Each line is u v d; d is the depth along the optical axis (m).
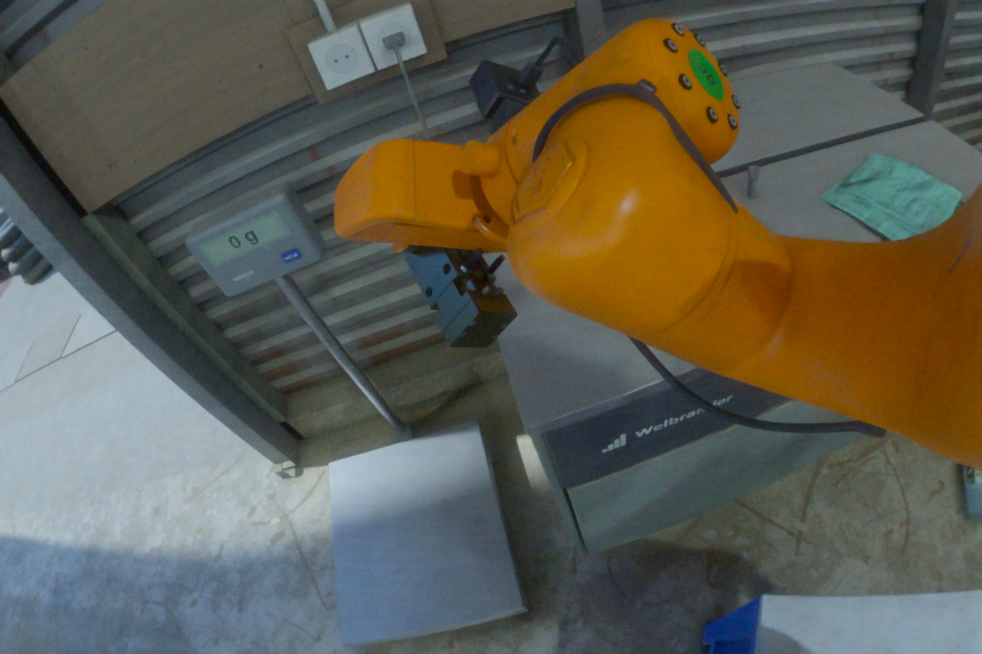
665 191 0.142
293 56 0.697
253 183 0.942
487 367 1.391
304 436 1.454
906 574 0.761
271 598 1.122
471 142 0.251
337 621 1.051
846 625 0.394
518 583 0.964
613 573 0.994
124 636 1.089
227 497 1.378
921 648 0.340
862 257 0.160
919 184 0.516
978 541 0.725
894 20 0.886
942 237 0.114
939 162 0.553
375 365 1.433
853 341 0.152
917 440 0.103
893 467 0.927
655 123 0.152
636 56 0.172
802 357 0.174
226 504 1.360
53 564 1.319
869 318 0.146
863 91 0.725
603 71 0.180
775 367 0.185
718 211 0.156
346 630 0.961
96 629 1.114
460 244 0.349
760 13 0.851
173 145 0.741
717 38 0.909
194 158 0.842
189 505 1.387
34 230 0.665
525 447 1.269
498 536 1.046
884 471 0.930
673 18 0.854
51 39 0.593
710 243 0.153
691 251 0.150
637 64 0.171
